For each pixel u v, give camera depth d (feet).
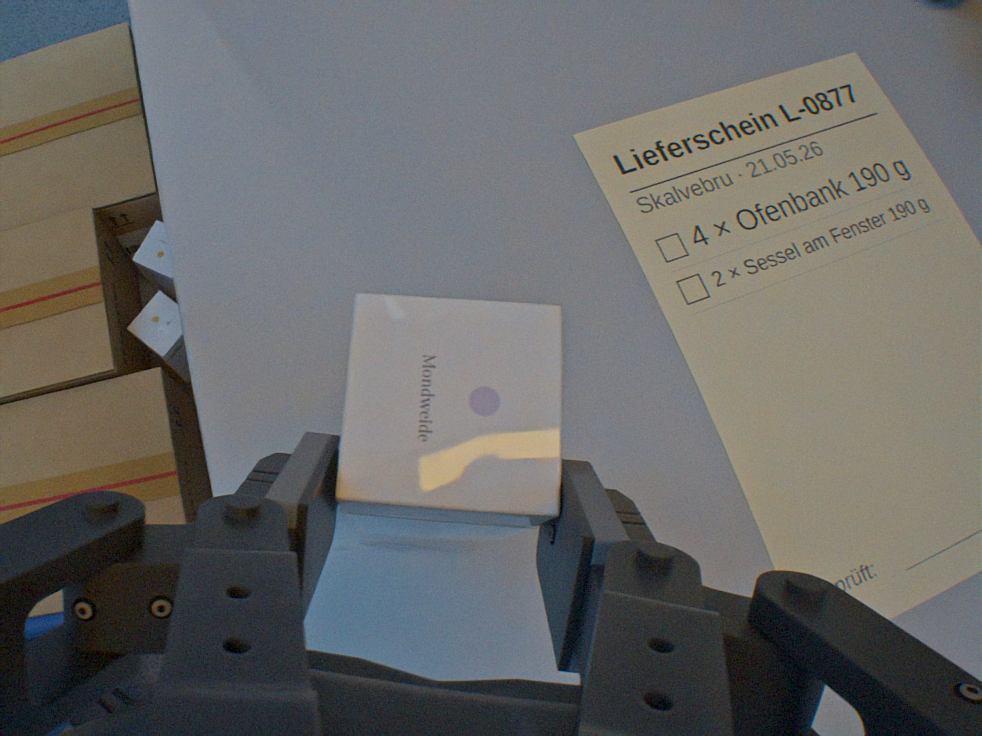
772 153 0.895
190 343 0.922
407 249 0.923
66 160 3.222
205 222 0.977
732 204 0.879
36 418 2.822
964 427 0.737
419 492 0.395
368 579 0.795
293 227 0.956
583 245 0.892
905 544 0.708
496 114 0.973
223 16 1.098
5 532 0.293
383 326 0.431
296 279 0.931
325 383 0.879
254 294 0.932
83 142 3.242
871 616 0.238
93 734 0.187
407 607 0.779
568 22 1.010
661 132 0.928
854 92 0.907
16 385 2.828
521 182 0.933
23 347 2.880
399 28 1.044
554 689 0.218
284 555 0.258
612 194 0.908
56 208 3.141
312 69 1.039
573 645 0.330
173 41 1.095
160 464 2.686
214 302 0.936
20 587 0.262
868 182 0.860
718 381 0.808
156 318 3.055
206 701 0.165
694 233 0.874
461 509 0.389
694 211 0.884
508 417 0.402
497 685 0.220
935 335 0.780
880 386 0.772
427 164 0.961
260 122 1.020
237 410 0.883
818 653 0.227
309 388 0.880
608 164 0.923
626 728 0.167
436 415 0.408
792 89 0.922
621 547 0.303
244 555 0.256
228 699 0.166
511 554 0.782
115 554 0.306
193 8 1.113
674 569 0.283
